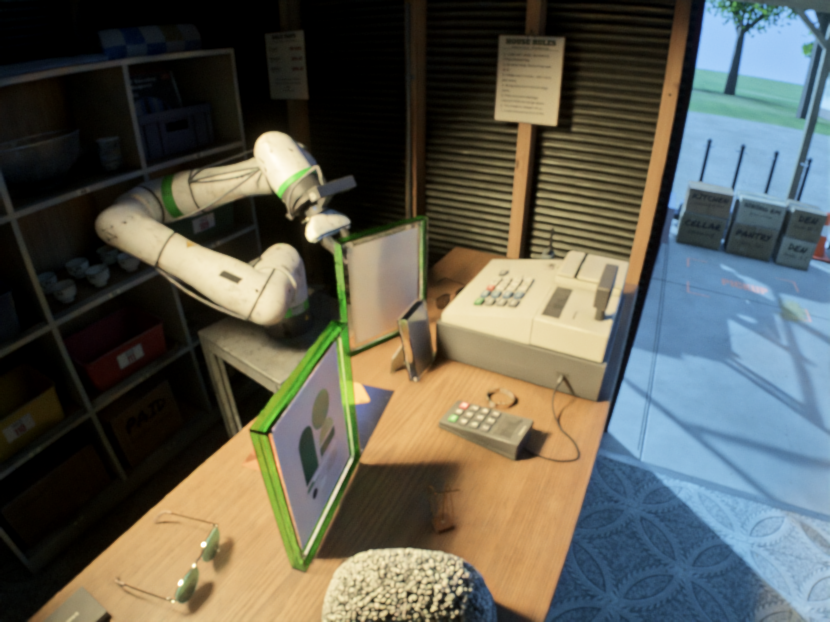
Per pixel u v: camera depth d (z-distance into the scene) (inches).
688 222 163.48
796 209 142.81
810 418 86.53
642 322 120.02
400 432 37.04
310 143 84.28
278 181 41.02
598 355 37.74
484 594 21.00
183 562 26.81
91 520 66.70
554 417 37.76
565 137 63.66
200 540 28.26
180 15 78.75
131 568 26.10
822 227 140.83
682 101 54.50
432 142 73.50
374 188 82.76
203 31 83.70
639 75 55.54
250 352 52.40
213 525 27.80
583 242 69.59
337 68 74.94
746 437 83.29
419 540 28.76
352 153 81.51
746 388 95.89
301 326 55.19
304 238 91.24
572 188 66.77
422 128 71.77
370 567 20.36
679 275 144.59
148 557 26.89
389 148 77.76
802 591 55.80
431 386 41.92
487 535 29.01
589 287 43.32
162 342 73.31
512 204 68.43
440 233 80.71
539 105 59.83
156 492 73.80
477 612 20.33
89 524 66.44
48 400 57.44
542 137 65.27
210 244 75.78
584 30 56.00
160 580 25.62
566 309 40.26
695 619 54.78
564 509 30.53
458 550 28.12
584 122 61.49
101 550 63.43
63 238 68.20
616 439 84.63
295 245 98.42
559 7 55.99
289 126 80.47
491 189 72.62
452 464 34.18
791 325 118.25
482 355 43.00
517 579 26.32
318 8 71.22
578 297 42.11
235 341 54.30
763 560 61.01
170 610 24.05
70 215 68.32
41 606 54.35
